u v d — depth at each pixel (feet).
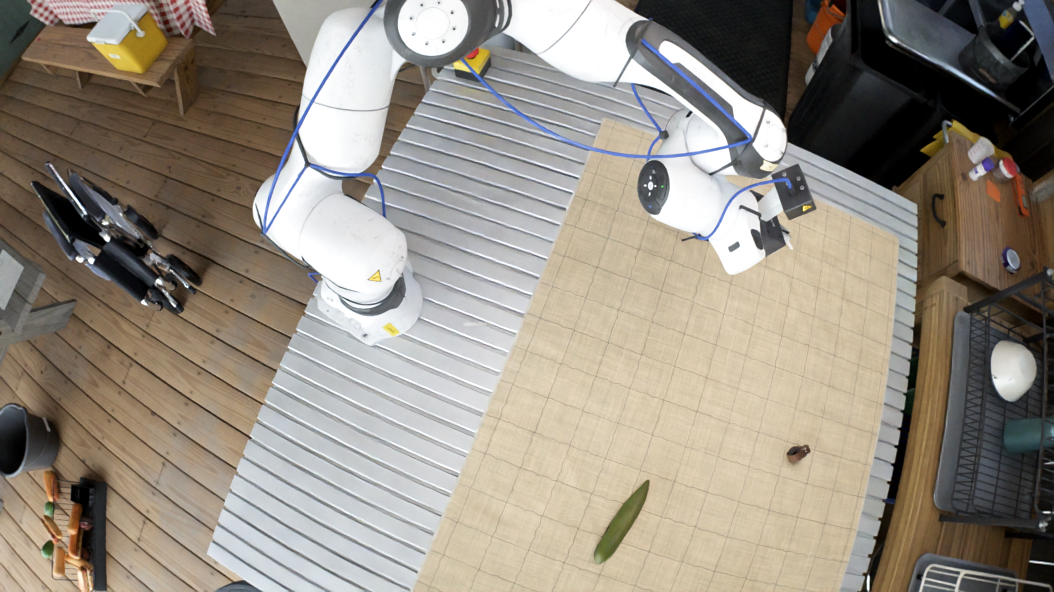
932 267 3.576
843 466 2.772
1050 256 3.051
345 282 2.004
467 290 3.198
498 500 2.765
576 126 3.620
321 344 3.119
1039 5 3.338
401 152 3.555
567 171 3.486
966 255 3.094
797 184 2.055
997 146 4.603
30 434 4.636
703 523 2.696
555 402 2.959
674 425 2.902
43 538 4.792
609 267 3.241
